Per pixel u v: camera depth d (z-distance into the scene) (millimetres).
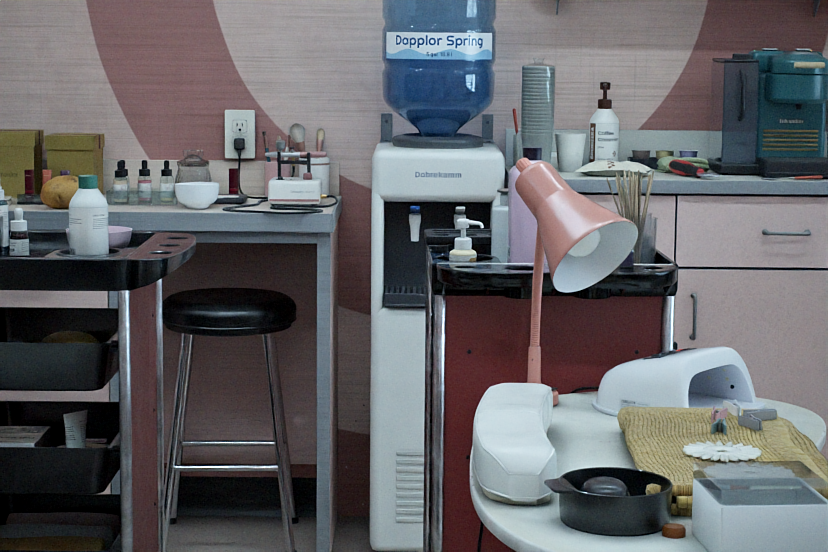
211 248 4507
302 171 4412
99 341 3166
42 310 3167
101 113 4486
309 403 4560
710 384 2649
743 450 2192
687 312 4143
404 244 4264
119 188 4222
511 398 2360
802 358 4157
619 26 4454
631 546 1903
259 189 4493
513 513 2028
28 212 4068
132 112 4486
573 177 4142
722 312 4143
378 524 4241
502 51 4463
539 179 2396
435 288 2779
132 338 2908
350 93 4478
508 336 2805
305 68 4470
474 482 2165
